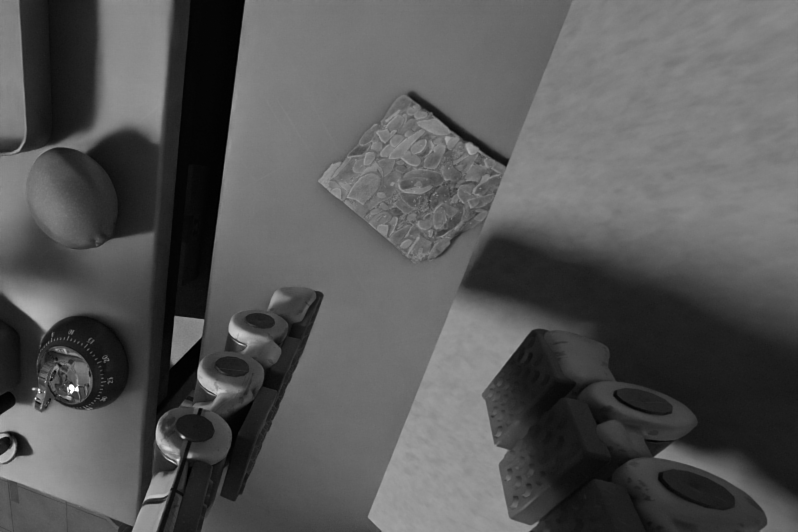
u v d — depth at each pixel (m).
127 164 0.295
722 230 0.090
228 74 0.763
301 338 0.113
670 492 0.066
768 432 0.086
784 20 0.082
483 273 0.140
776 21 0.083
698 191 0.093
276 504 0.341
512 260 0.131
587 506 0.069
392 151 0.219
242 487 0.095
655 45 0.099
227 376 0.096
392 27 0.206
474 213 0.213
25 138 0.280
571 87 0.114
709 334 0.093
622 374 0.107
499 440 0.102
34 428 0.453
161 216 0.302
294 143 0.243
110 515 0.446
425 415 0.164
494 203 0.135
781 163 0.083
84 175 0.265
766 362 0.086
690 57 0.094
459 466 0.151
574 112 0.114
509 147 0.202
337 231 0.249
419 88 0.209
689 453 0.097
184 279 0.847
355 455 0.294
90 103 0.291
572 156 0.115
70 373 0.338
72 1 0.272
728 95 0.089
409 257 0.233
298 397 0.298
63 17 0.279
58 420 0.430
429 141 0.211
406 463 0.174
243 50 0.238
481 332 0.141
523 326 0.129
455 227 0.219
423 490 0.167
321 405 0.293
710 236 0.092
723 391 0.091
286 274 0.272
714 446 0.093
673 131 0.097
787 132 0.082
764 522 0.062
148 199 0.297
